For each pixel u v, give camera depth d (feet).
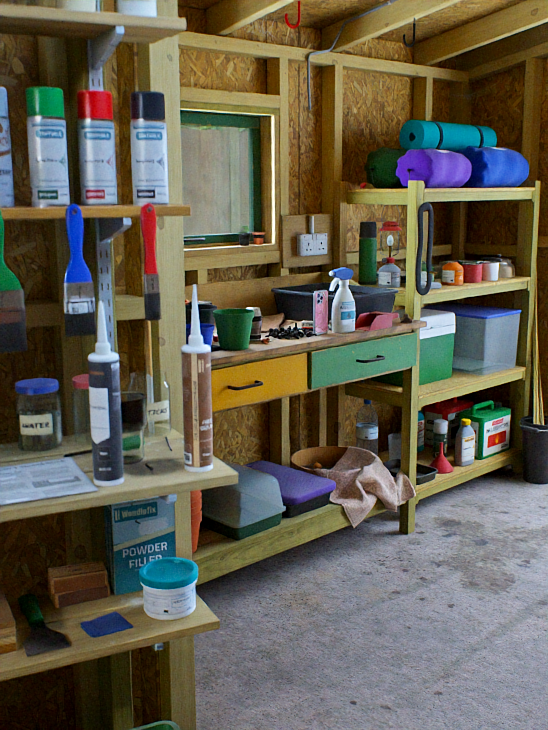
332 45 11.466
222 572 9.153
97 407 4.595
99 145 5.055
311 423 12.664
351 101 12.299
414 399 10.975
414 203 10.950
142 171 5.152
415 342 10.749
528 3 11.635
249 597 9.588
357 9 11.122
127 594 5.732
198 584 8.944
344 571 10.218
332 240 12.012
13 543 6.330
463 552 10.724
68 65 5.643
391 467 12.650
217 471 4.917
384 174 11.825
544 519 11.764
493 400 14.462
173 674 6.745
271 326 10.151
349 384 12.402
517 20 11.785
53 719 6.710
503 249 13.648
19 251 5.990
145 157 5.132
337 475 10.643
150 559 5.777
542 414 13.350
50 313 5.911
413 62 13.096
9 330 4.721
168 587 5.310
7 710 6.534
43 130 4.849
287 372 9.288
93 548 6.280
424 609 9.287
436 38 12.757
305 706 7.567
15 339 4.754
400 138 12.053
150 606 5.396
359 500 10.488
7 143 4.868
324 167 12.034
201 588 9.812
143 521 5.707
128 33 5.082
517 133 13.464
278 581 9.972
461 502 12.419
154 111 5.098
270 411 12.017
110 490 4.620
